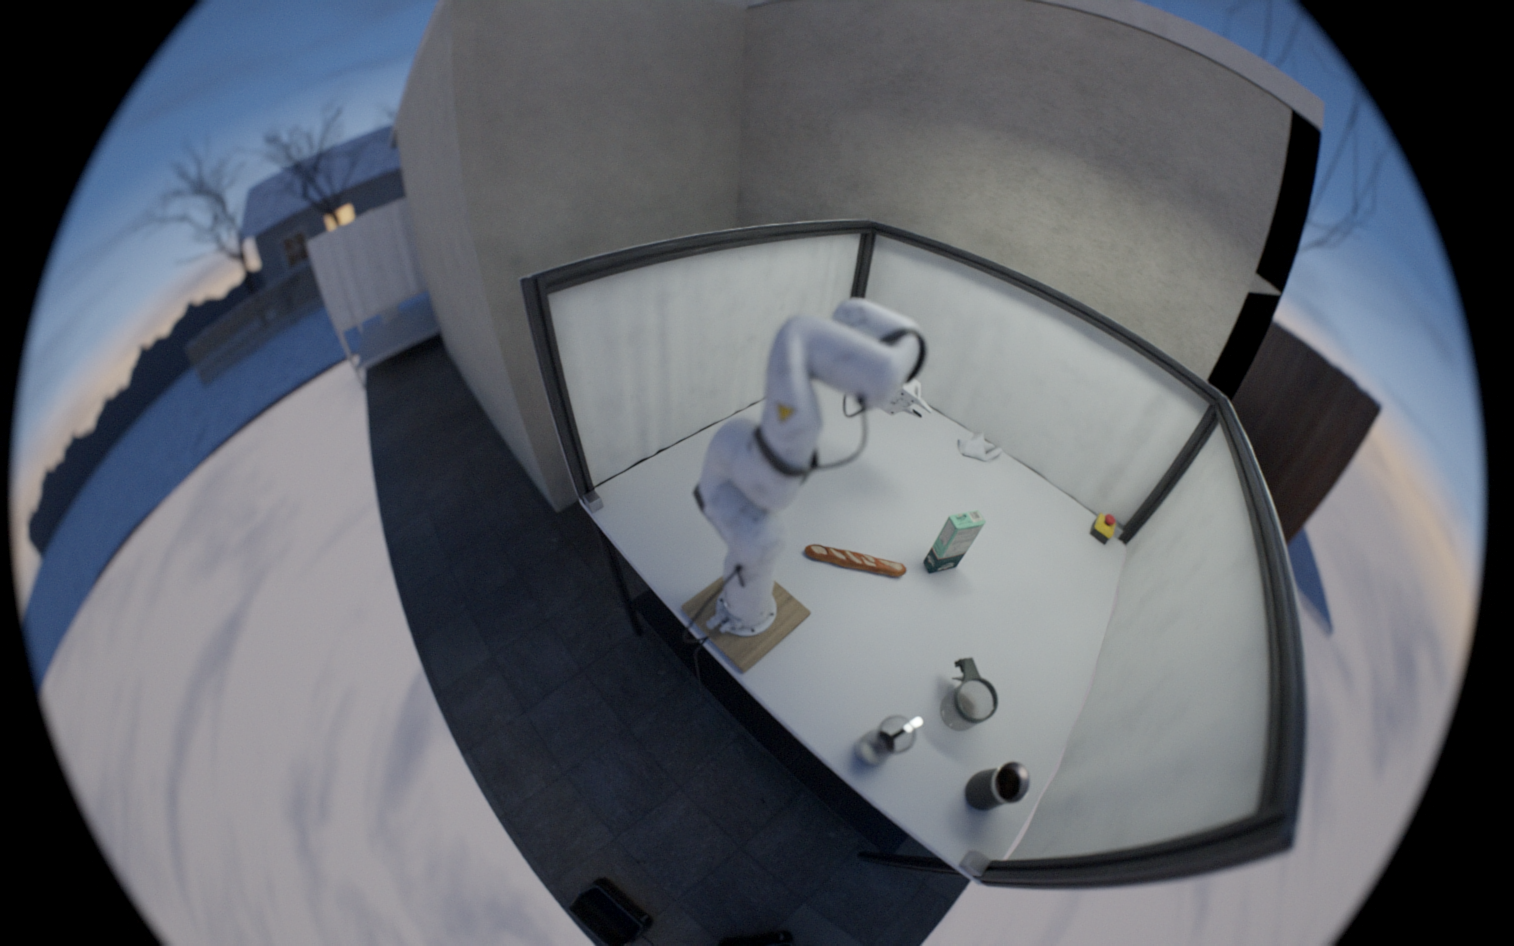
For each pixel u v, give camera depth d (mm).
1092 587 927
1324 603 1167
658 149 1349
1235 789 159
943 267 1163
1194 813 197
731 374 1255
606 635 1657
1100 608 878
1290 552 1607
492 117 846
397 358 3486
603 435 1049
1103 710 594
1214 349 702
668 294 930
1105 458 1033
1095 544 1038
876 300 1426
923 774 637
